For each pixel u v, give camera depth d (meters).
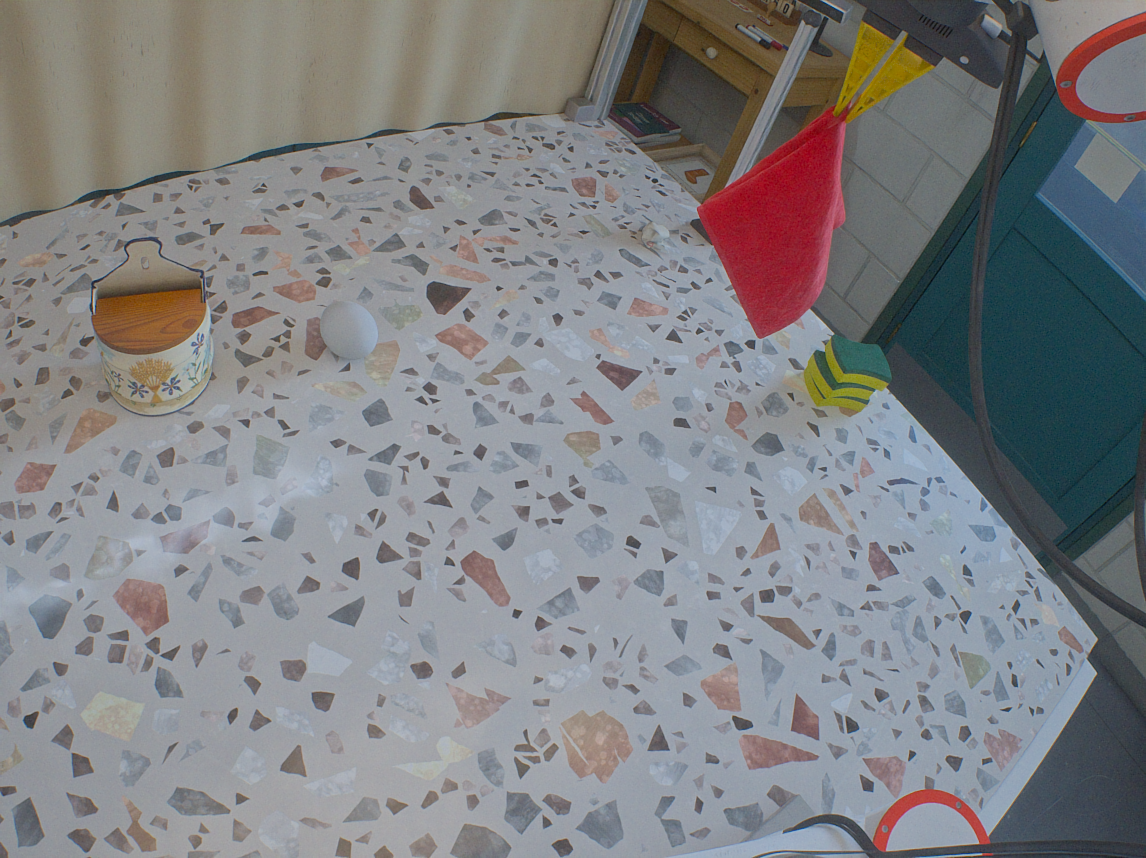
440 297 1.010
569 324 1.042
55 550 0.655
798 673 0.796
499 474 0.859
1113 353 1.789
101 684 0.595
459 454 0.862
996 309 2.052
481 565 0.783
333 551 0.747
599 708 0.718
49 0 0.719
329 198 1.084
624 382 1.000
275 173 1.092
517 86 1.332
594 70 1.368
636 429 0.955
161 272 0.740
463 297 1.022
